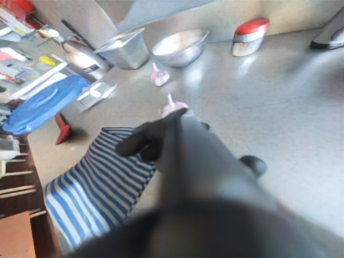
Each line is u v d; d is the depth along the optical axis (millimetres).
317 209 89
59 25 563
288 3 194
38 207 1160
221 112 171
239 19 242
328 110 126
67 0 394
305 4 188
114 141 204
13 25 691
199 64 271
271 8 208
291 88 156
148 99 255
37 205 1179
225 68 230
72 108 368
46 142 293
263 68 195
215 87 207
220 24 265
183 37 291
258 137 133
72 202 158
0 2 498
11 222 875
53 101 581
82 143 239
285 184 103
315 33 204
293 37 217
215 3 233
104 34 489
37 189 1317
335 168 98
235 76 207
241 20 242
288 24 219
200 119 176
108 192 150
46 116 560
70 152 235
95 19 426
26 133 2411
